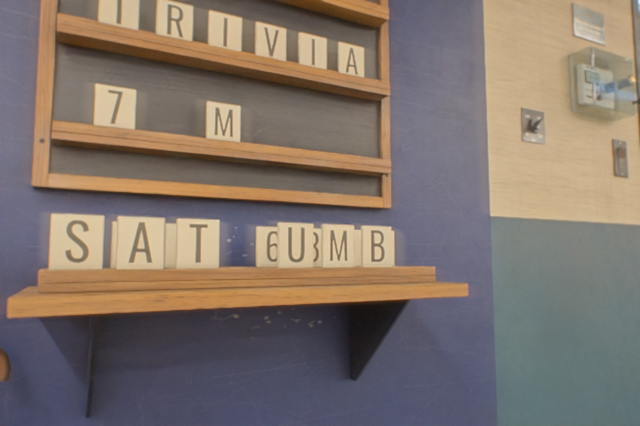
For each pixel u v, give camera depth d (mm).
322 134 956
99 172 759
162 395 789
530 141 1263
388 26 1074
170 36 798
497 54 1235
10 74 725
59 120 739
